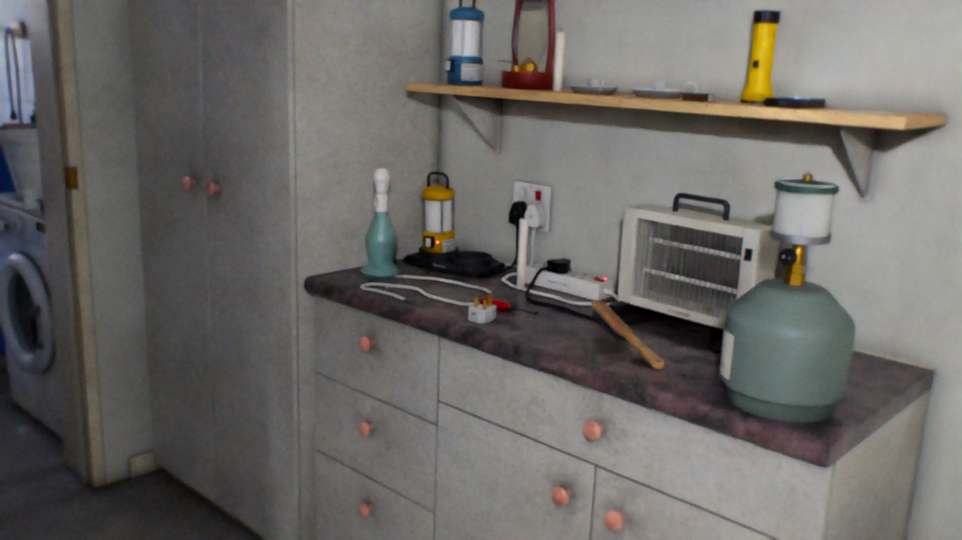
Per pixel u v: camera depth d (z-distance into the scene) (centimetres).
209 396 256.4
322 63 212.5
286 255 218.1
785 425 136.0
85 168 264.8
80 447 286.1
